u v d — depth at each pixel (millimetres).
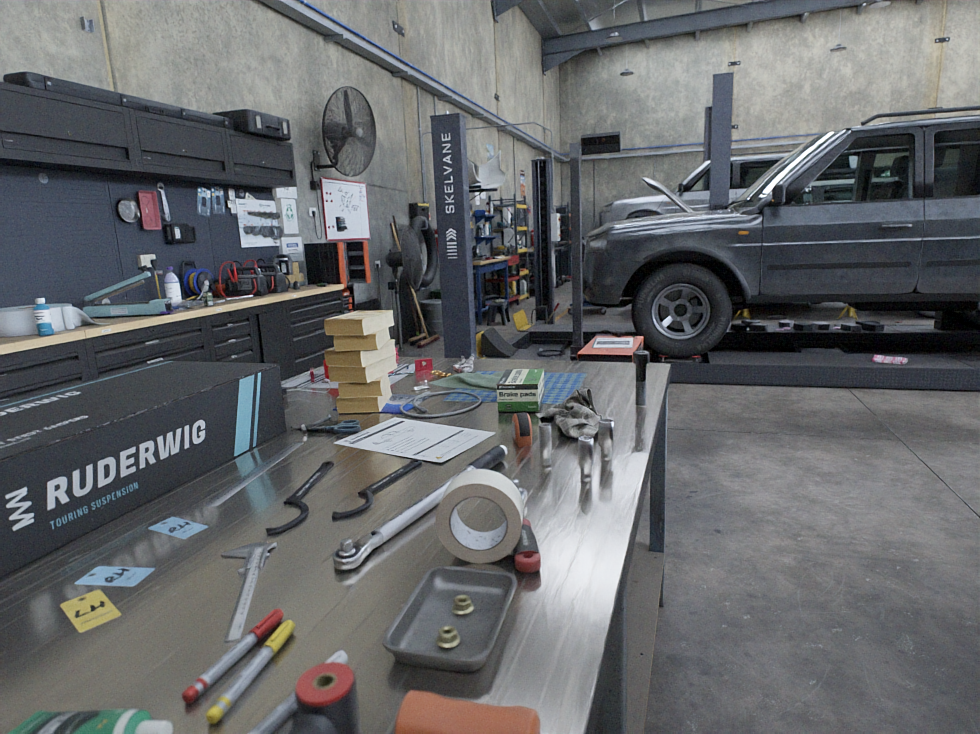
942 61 14678
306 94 5648
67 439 949
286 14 5281
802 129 15795
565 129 17449
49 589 828
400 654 636
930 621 2006
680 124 16580
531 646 672
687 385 5072
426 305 7891
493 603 750
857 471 3213
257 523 995
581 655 655
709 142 13610
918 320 7690
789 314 8633
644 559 2061
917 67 14841
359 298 6663
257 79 4992
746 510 2833
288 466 1242
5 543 864
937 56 14685
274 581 823
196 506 1070
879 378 4700
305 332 4669
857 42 15076
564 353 5622
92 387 1276
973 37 14417
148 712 564
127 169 3522
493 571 778
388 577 821
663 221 5111
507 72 12125
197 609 767
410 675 636
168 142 3800
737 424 4041
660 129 16746
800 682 1767
